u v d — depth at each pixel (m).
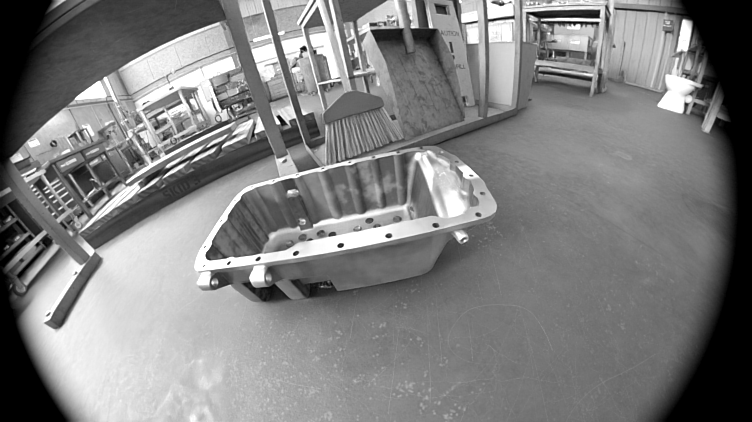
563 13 1.171
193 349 0.228
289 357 0.222
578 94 1.282
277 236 0.428
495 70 0.867
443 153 0.337
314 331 0.252
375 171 0.379
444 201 0.276
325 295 0.299
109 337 0.221
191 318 0.277
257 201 0.385
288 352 0.228
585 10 0.915
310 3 0.912
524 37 1.500
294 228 0.434
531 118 0.793
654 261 0.163
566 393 0.114
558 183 0.391
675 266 0.134
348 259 0.244
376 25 2.256
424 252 0.253
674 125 0.539
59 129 1.597
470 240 0.330
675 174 0.270
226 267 0.208
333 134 0.651
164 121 3.682
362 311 0.268
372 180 0.392
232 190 0.708
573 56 3.998
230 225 0.304
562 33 2.648
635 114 0.750
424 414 0.148
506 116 0.816
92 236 0.567
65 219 1.035
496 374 0.162
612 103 1.000
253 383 0.191
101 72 0.271
